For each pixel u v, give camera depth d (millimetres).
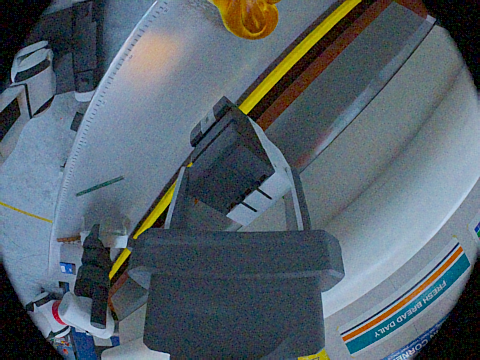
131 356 371
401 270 1266
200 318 84
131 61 332
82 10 571
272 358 68
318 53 462
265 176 146
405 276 1224
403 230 156
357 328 1317
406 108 265
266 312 86
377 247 168
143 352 342
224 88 448
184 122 469
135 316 611
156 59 350
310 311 84
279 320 83
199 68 396
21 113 396
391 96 294
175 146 503
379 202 179
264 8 305
